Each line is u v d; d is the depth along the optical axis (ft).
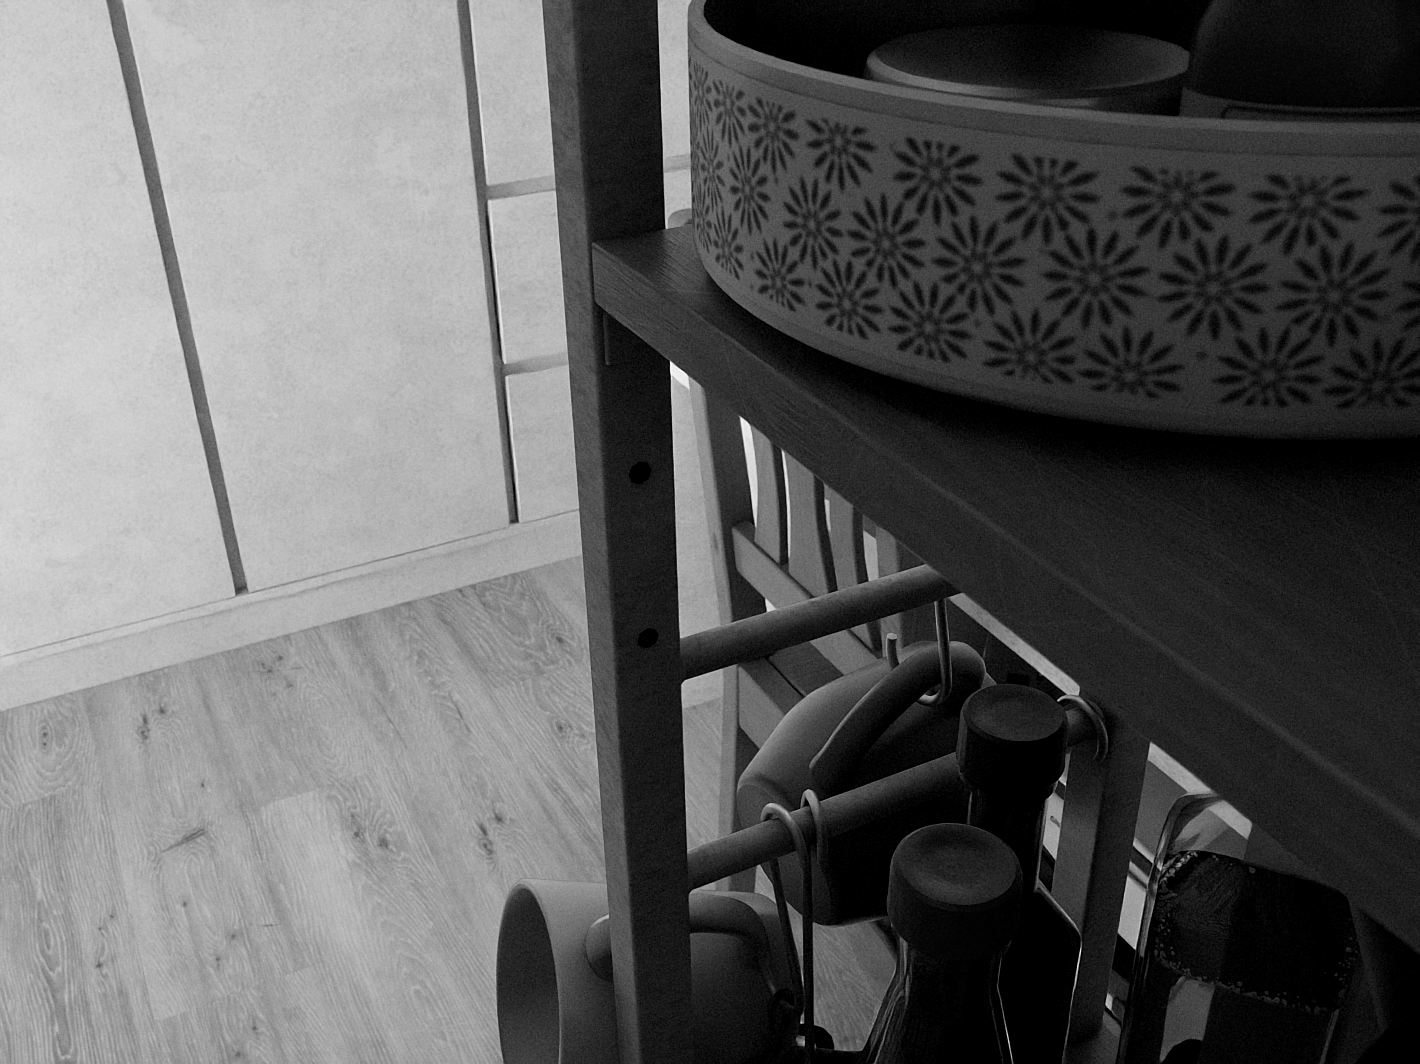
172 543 7.369
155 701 7.462
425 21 6.798
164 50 6.336
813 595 4.379
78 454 6.947
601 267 1.047
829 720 1.642
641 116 1.033
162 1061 5.452
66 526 7.076
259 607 7.827
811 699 1.700
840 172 0.737
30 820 6.669
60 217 6.442
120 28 6.286
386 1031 5.556
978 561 0.693
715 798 6.710
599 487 1.171
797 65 0.745
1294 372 0.675
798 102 0.745
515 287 7.620
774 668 5.065
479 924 6.039
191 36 6.361
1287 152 0.626
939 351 0.738
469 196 7.280
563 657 7.738
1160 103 0.704
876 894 1.602
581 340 1.123
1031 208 0.676
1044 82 0.717
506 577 8.468
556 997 1.823
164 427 7.083
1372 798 0.506
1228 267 0.656
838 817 1.504
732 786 5.351
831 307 0.777
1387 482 0.707
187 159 6.581
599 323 1.092
